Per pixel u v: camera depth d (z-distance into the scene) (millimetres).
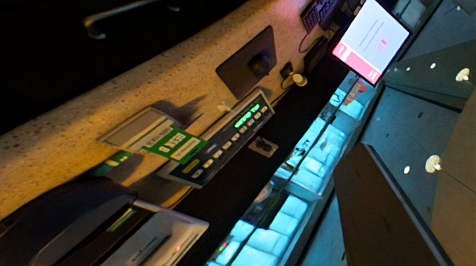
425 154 4187
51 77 320
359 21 965
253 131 763
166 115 386
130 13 400
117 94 324
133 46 380
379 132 7985
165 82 365
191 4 461
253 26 477
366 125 10461
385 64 1039
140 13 407
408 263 52
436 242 54
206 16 466
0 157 257
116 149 375
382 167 71
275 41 620
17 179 275
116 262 421
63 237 321
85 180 353
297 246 6813
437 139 4139
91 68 344
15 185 277
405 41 1036
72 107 299
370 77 1034
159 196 637
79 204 329
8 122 368
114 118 331
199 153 591
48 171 301
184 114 468
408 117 6254
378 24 989
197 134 577
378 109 10728
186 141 416
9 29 321
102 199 347
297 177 8420
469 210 1503
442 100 4531
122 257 426
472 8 5229
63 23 351
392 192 61
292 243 7156
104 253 420
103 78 347
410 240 53
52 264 340
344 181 77
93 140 327
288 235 7469
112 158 373
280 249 7203
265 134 1039
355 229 65
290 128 1102
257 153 996
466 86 3392
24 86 305
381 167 70
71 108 298
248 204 911
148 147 386
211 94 505
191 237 533
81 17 365
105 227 395
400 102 7980
